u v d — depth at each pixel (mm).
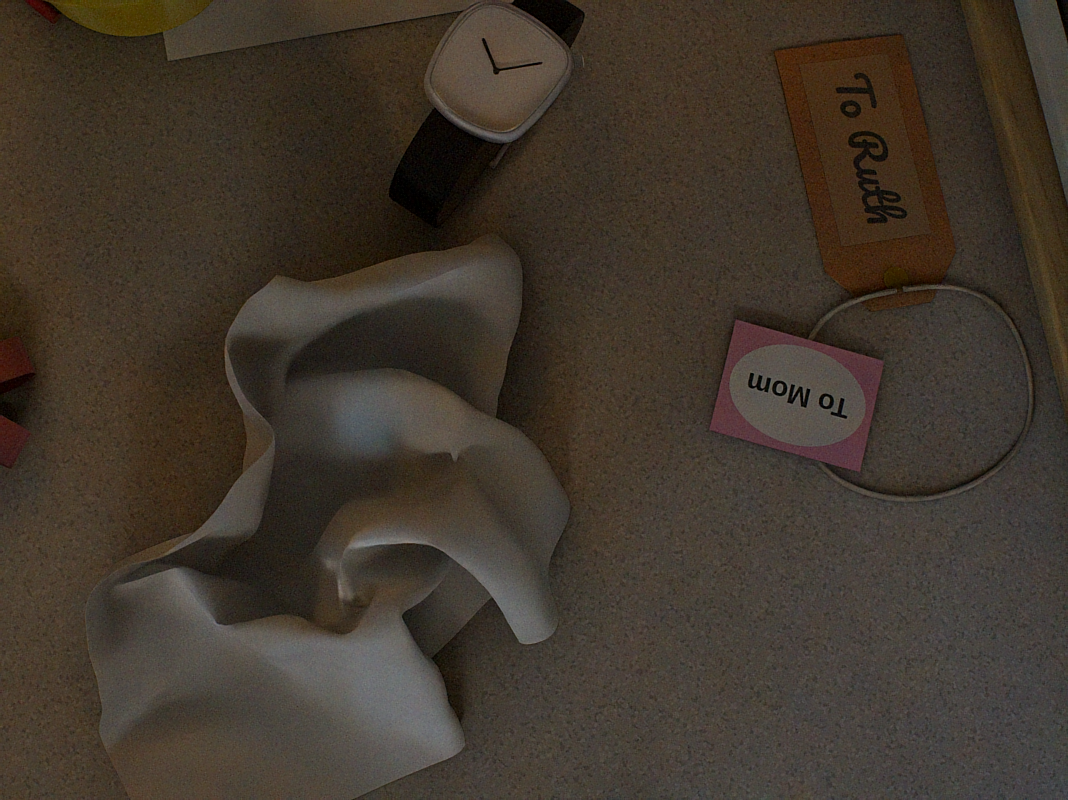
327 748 577
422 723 567
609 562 597
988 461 615
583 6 637
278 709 578
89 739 572
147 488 590
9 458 576
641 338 614
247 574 586
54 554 584
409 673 543
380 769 577
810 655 596
